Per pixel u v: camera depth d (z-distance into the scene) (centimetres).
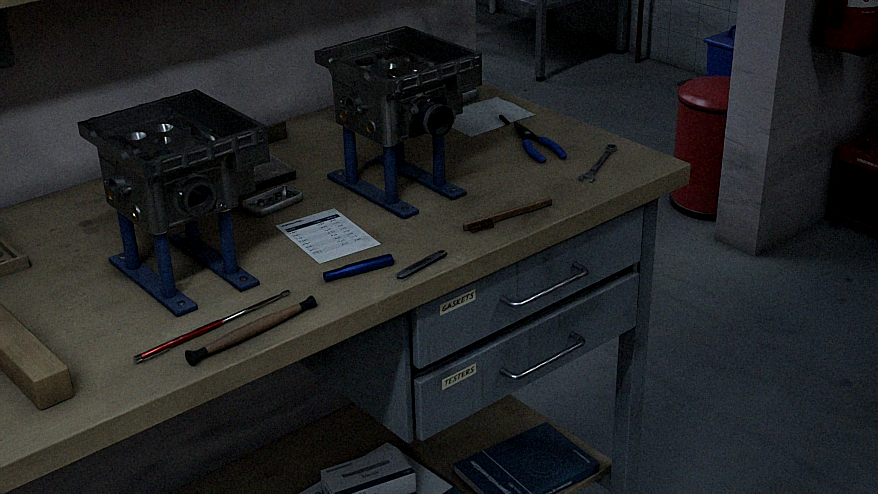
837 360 303.9
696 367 302.5
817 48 334.5
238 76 210.6
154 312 160.2
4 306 162.5
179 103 169.4
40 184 193.0
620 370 220.8
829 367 301.2
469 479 230.8
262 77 214.1
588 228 187.0
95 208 189.0
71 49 188.2
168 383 145.2
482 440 244.5
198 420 233.3
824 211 371.8
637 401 223.1
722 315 324.4
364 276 167.7
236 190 161.7
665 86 480.6
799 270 345.4
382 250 174.4
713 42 383.9
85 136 160.2
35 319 159.3
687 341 313.3
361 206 187.6
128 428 141.5
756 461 268.8
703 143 363.5
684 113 365.5
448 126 179.8
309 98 222.8
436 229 180.0
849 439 275.1
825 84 344.4
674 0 490.1
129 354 151.2
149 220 154.8
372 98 178.1
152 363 149.2
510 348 186.9
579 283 192.8
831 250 355.7
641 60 508.8
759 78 330.4
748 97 335.6
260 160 159.6
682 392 293.0
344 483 219.6
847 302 329.1
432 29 236.8
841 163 362.2
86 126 159.4
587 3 529.6
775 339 313.3
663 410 286.6
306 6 214.8
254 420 243.2
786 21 319.3
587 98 470.6
